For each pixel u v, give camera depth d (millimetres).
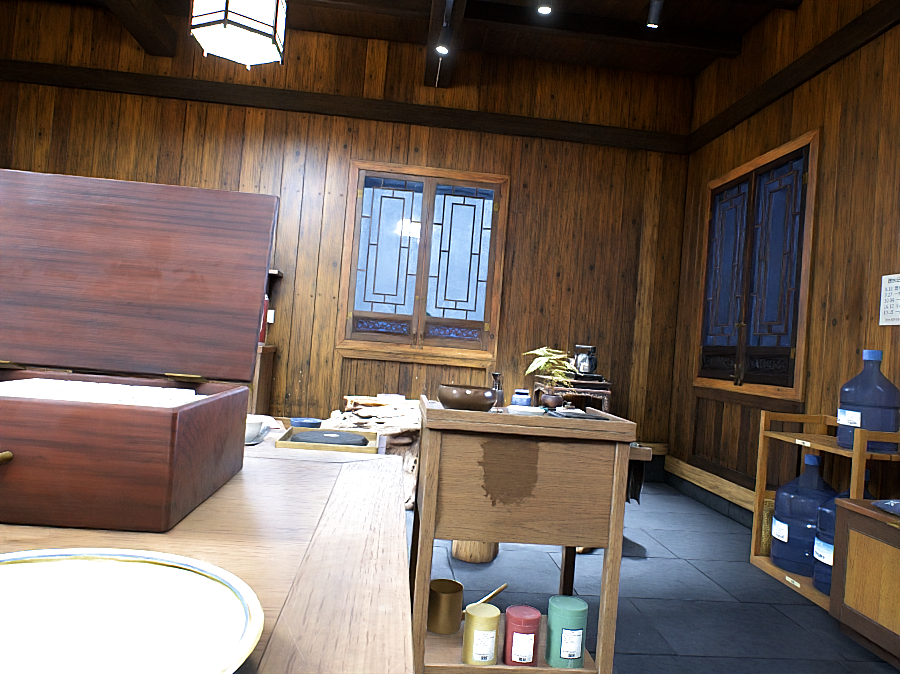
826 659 1937
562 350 4500
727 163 4024
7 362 531
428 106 4403
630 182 4558
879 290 2656
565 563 1729
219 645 215
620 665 1801
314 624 272
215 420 459
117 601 253
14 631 233
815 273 3077
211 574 257
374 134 4399
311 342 4348
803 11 3342
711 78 4334
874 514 1995
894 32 2683
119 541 355
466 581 2352
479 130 4436
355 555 363
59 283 571
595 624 2062
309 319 4347
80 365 554
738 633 2079
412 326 4385
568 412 1507
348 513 448
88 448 370
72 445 369
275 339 4325
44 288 569
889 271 2609
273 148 4337
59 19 4221
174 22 4287
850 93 2928
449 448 1382
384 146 4404
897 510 1947
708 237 4150
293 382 4333
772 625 2166
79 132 4225
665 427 4562
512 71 4490
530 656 1434
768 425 2836
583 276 4520
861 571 2047
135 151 4256
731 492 3624
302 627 269
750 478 3453
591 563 2669
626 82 4563
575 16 3867
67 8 4226
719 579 2591
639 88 4571
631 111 4564
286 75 4359
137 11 3670
